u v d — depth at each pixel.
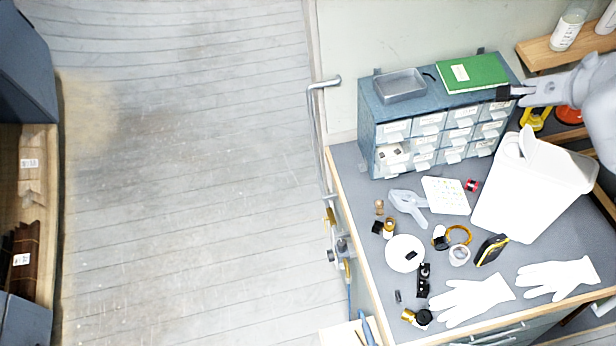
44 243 2.061
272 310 2.012
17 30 2.502
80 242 2.194
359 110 1.175
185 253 2.166
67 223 2.248
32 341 1.733
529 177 0.934
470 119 1.125
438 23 1.042
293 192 2.367
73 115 2.629
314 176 2.425
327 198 1.366
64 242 2.193
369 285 1.089
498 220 1.106
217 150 2.517
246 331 1.960
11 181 2.233
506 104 1.124
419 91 1.055
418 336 1.010
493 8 1.056
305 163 2.473
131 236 2.215
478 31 1.097
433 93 1.079
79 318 1.994
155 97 2.734
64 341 1.936
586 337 1.955
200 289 2.066
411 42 1.065
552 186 0.924
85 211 2.292
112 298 2.040
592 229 1.165
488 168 1.273
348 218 1.183
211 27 3.093
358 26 0.987
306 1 0.945
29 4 3.026
